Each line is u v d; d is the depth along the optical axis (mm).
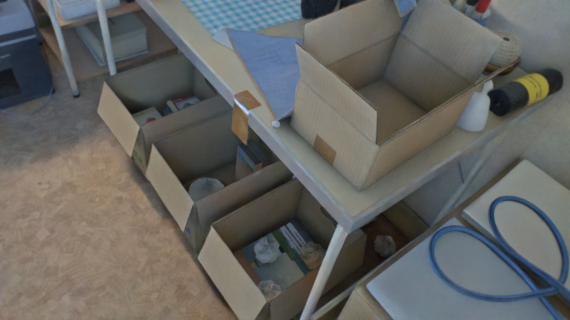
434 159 814
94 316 1303
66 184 1574
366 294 804
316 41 719
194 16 1004
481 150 1233
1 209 1483
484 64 764
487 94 916
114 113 1521
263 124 818
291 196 1431
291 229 1479
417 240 891
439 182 1402
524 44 1030
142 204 1560
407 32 849
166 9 1007
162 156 1456
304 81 732
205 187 1490
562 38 963
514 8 1016
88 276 1376
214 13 1019
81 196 1551
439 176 1392
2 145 1646
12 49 1623
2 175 1566
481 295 786
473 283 813
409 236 1597
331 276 1252
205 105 1538
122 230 1488
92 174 1614
